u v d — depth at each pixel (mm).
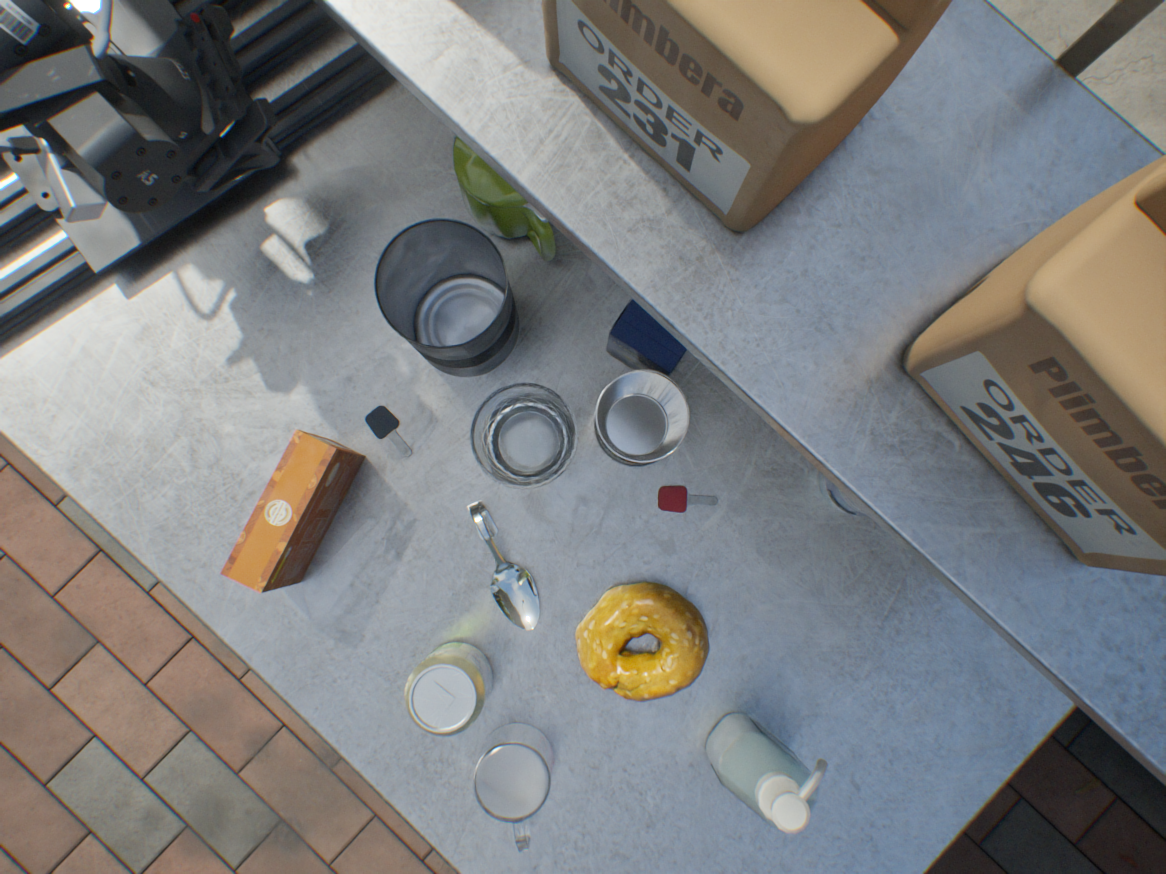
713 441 1067
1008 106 663
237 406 1068
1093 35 665
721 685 1048
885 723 1046
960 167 660
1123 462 497
